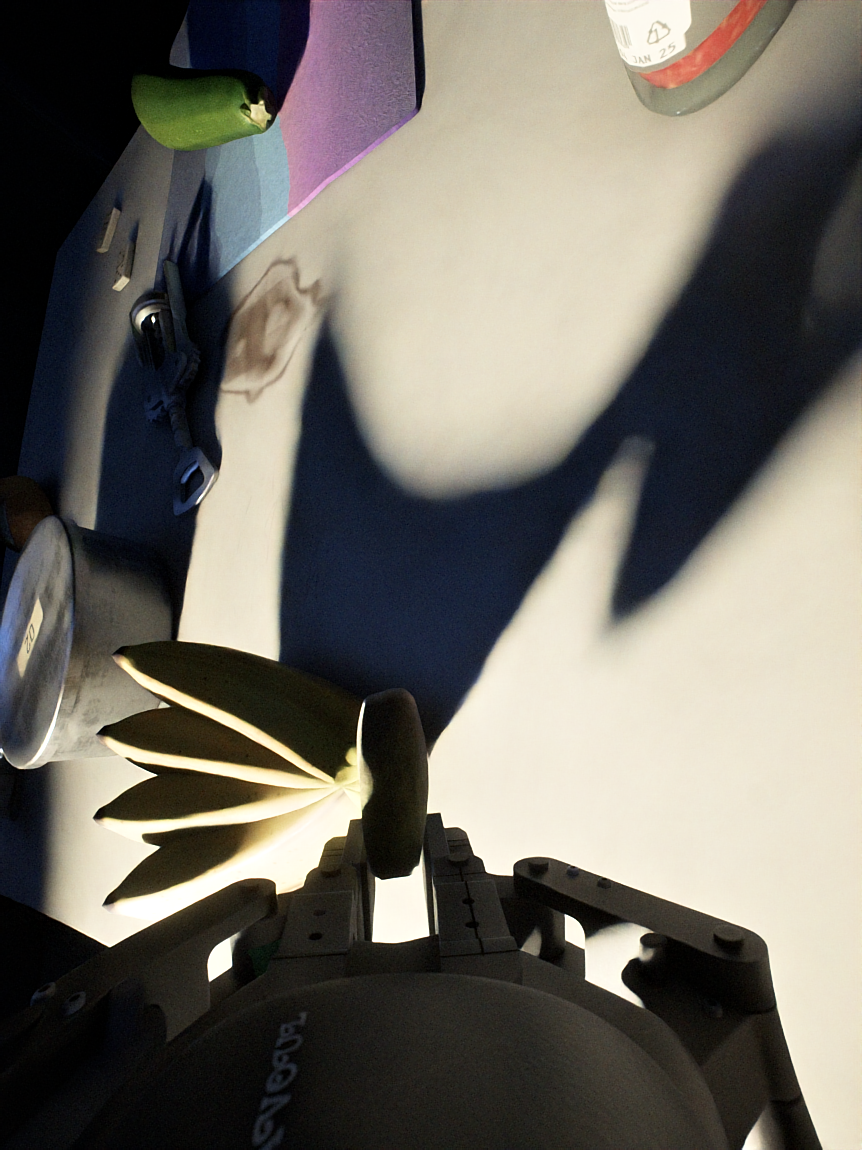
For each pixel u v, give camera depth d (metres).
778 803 0.152
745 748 0.160
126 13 1.838
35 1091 0.088
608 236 0.216
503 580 0.220
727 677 0.166
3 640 0.410
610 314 0.210
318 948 0.097
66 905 0.422
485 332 0.247
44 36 1.619
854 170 0.166
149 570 0.377
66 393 0.625
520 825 0.199
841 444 0.156
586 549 0.201
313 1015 0.051
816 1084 0.140
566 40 0.246
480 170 0.266
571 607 0.201
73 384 0.613
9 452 2.779
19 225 2.780
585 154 0.229
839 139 0.170
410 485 0.260
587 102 0.232
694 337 0.189
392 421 0.275
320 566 0.291
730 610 0.169
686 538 0.180
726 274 0.184
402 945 0.108
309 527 0.302
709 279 0.188
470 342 0.252
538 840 0.194
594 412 0.208
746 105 0.189
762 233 0.179
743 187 0.185
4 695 0.390
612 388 0.205
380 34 0.337
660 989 0.098
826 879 0.142
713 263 0.188
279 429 0.335
